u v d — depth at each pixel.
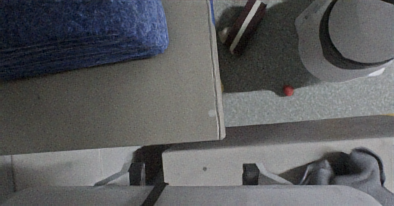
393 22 0.259
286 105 0.589
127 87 0.261
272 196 0.138
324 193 0.142
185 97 0.250
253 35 0.599
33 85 0.281
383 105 0.552
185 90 0.250
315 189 0.146
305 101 0.581
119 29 0.166
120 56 0.237
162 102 0.255
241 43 0.552
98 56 0.233
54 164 0.425
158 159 0.874
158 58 0.255
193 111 0.249
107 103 0.266
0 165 0.336
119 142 0.264
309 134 0.614
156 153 0.861
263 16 0.592
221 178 0.539
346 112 0.566
